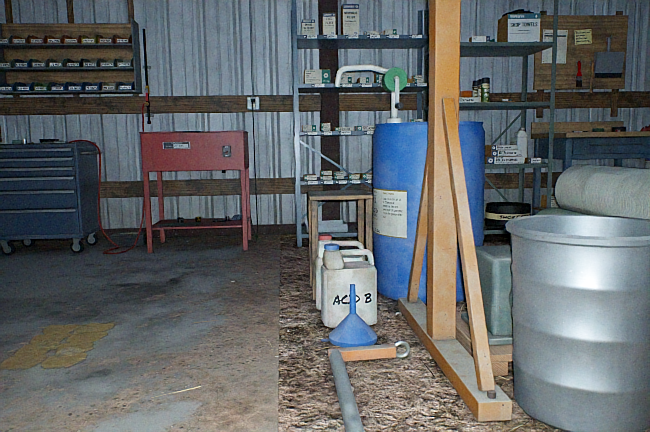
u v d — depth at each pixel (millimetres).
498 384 1867
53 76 4560
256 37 4851
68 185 4186
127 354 2187
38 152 4139
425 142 2690
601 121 4946
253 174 5005
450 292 2099
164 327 2506
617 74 4858
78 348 2208
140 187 4748
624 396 1489
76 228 4232
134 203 4959
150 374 1991
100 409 1731
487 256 2080
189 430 1595
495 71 5048
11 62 4369
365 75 4965
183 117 4893
